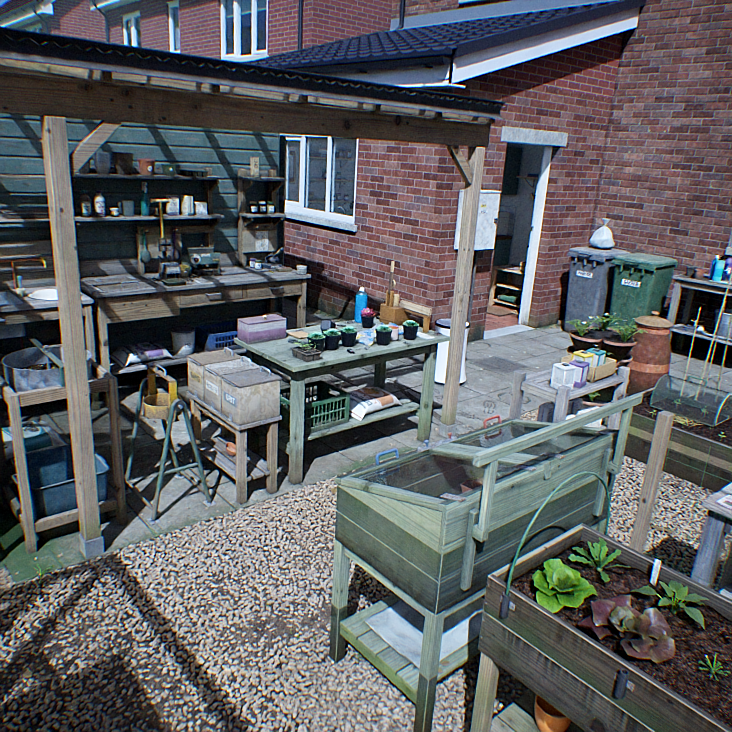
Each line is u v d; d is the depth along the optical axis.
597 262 7.164
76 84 2.509
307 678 2.473
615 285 7.068
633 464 4.388
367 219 7.030
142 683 2.399
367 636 2.414
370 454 4.309
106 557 3.097
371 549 2.238
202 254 5.236
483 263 6.812
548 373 3.051
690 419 4.461
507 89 6.311
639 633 1.650
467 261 4.239
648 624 1.654
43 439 4.012
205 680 2.426
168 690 2.377
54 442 4.047
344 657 2.581
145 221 5.164
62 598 2.814
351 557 2.359
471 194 4.098
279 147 6.044
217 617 2.758
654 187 7.265
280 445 3.934
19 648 2.532
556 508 2.352
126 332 5.324
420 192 6.369
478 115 3.828
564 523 2.427
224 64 2.779
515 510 2.169
